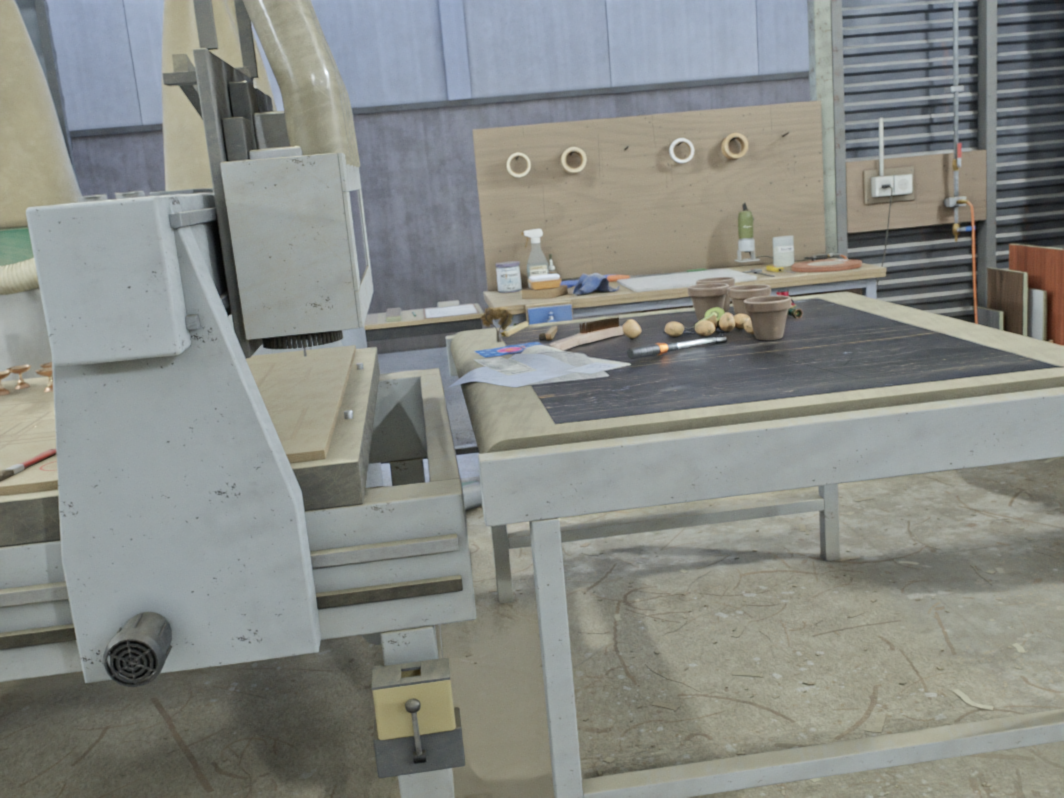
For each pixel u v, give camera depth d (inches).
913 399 76.78
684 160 181.40
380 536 75.23
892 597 126.11
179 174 151.92
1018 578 128.30
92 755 105.99
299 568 70.09
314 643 71.29
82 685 121.77
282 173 74.46
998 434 75.55
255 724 109.30
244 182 74.28
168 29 150.69
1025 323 184.79
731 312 122.42
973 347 90.57
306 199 75.01
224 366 66.91
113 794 98.62
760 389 81.82
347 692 114.45
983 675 106.22
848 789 89.48
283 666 122.09
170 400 66.92
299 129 76.55
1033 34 191.37
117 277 62.04
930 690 104.25
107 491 67.57
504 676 114.87
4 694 121.24
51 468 76.48
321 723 108.31
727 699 105.96
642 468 72.84
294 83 75.62
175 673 122.75
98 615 69.09
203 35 73.90
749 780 78.66
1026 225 199.42
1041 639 112.59
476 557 151.41
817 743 96.77
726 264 188.65
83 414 66.44
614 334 112.22
